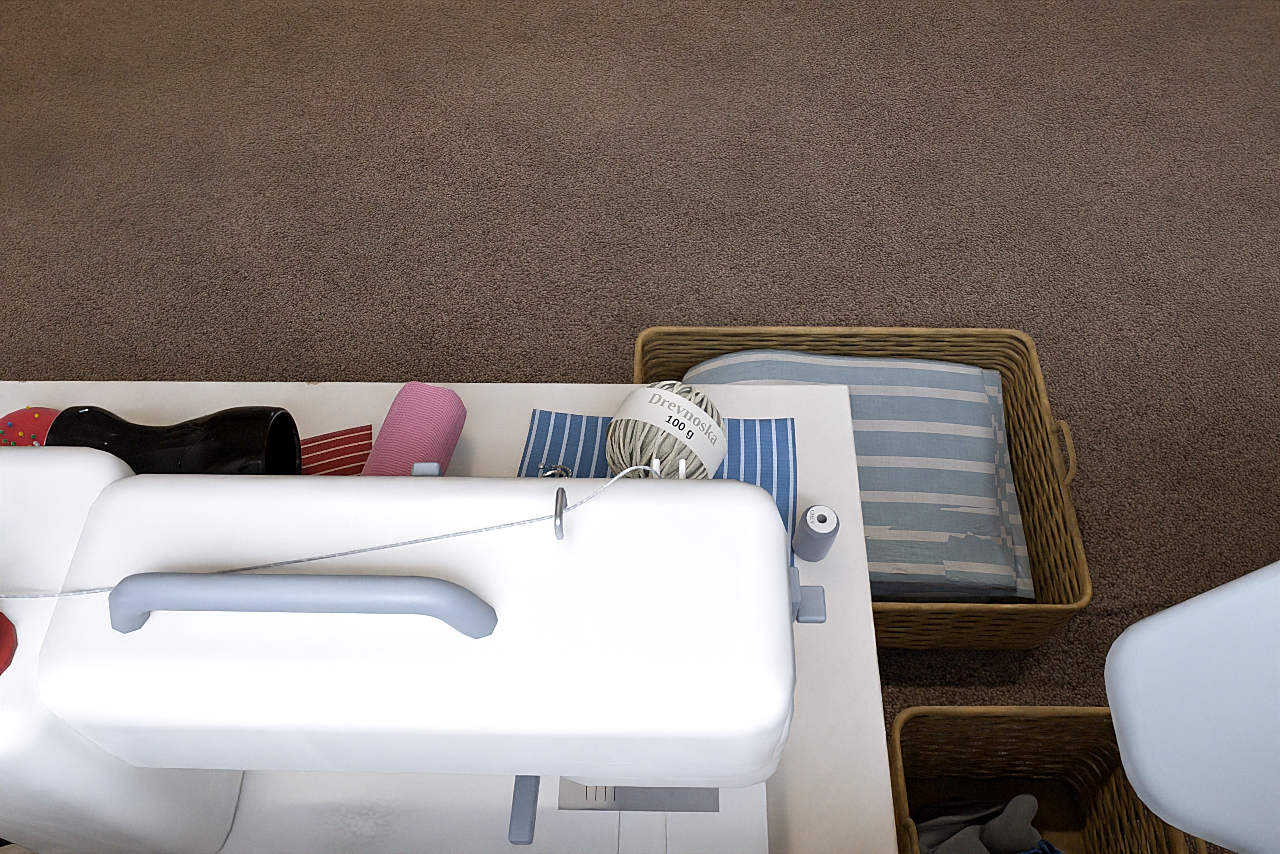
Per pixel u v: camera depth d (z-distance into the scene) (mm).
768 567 387
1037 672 1440
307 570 385
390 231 1930
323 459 766
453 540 391
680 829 537
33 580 385
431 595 350
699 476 695
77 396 802
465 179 2004
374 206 1967
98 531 397
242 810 545
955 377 1513
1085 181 1978
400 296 1841
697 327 1574
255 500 402
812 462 759
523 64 2197
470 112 2113
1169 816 503
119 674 366
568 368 1746
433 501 401
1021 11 2278
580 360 1755
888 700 1422
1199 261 1861
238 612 376
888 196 1962
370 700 363
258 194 1991
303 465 763
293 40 2257
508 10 2304
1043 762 1298
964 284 1837
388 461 699
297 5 2328
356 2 2330
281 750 392
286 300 1840
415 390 732
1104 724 1194
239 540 392
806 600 477
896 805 1158
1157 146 2031
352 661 366
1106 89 2128
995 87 2135
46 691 367
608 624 371
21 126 2116
